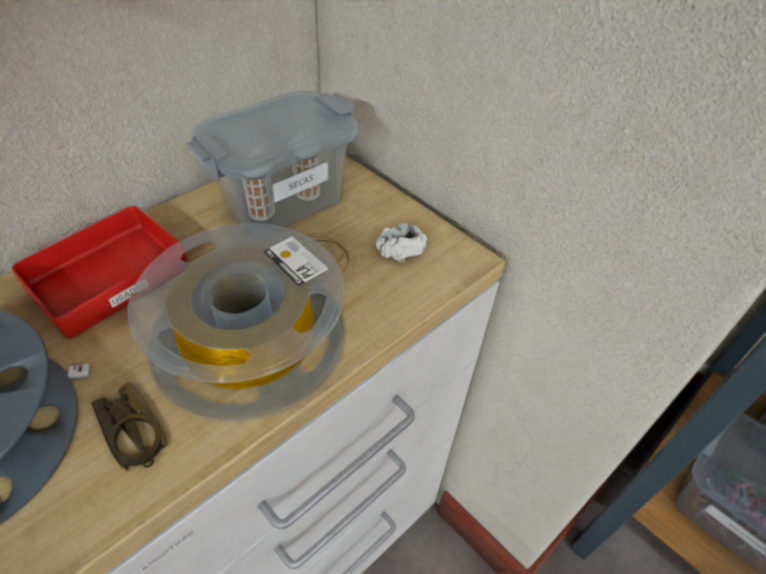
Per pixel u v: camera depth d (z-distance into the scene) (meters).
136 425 0.463
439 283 0.606
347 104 0.641
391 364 0.571
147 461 0.445
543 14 0.476
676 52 0.409
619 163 0.493
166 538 0.445
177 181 0.716
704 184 0.443
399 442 0.750
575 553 1.197
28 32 0.499
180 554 0.480
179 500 0.426
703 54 0.395
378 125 0.732
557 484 0.836
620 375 0.623
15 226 0.595
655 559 1.193
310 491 0.618
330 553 0.833
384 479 0.805
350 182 0.732
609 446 0.698
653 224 0.497
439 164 0.679
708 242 0.465
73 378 0.497
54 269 0.589
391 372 0.583
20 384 0.487
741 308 0.472
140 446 0.450
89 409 0.477
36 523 0.406
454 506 1.160
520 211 0.615
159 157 0.676
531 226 0.614
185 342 0.465
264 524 0.578
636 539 1.223
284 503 0.583
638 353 0.586
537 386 0.752
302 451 0.538
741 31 0.369
